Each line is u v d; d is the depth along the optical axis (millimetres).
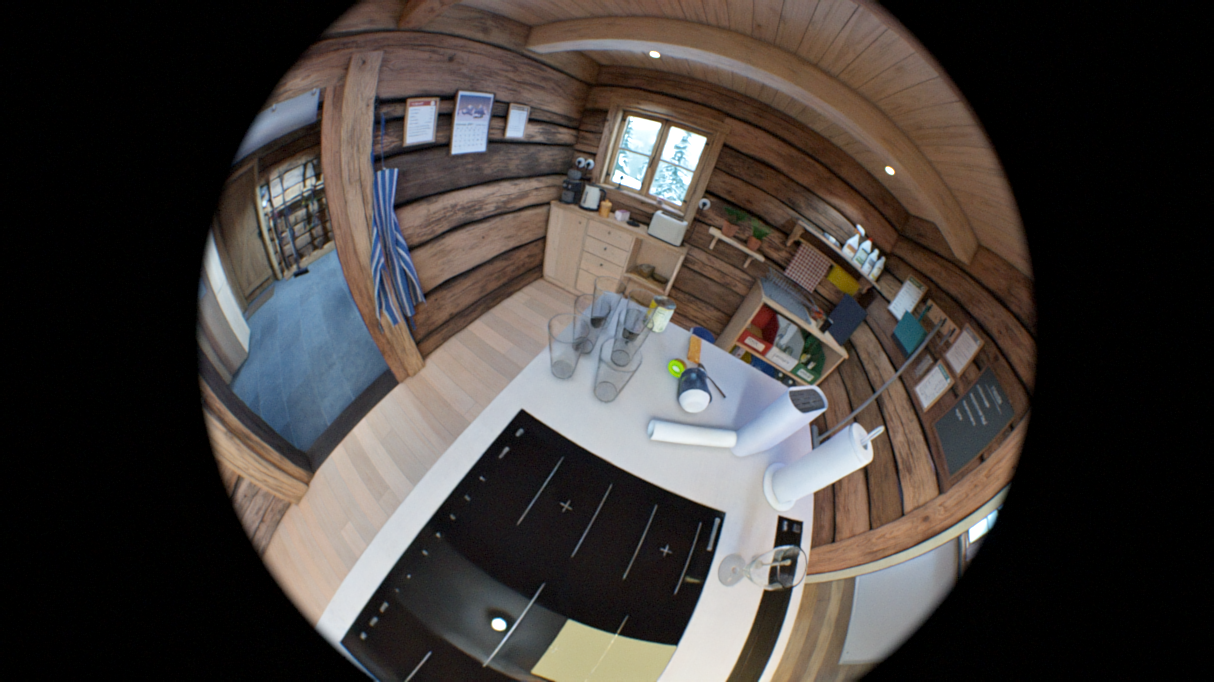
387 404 1040
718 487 449
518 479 373
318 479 442
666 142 1476
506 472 375
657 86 1152
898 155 305
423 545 210
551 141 1430
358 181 441
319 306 1174
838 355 1358
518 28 478
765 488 453
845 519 626
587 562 291
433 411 1157
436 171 824
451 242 1189
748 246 1507
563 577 259
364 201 522
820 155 958
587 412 521
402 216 787
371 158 434
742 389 701
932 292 531
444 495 297
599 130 1530
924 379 507
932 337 507
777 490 432
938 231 430
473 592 186
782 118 942
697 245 1808
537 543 296
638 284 2231
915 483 323
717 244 1732
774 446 561
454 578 192
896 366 769
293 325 868
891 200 778
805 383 1576
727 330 1972
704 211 1635
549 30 533
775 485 444
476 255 1456
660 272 2068
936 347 466
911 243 727
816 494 958
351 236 551
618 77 1182
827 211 1159
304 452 453
